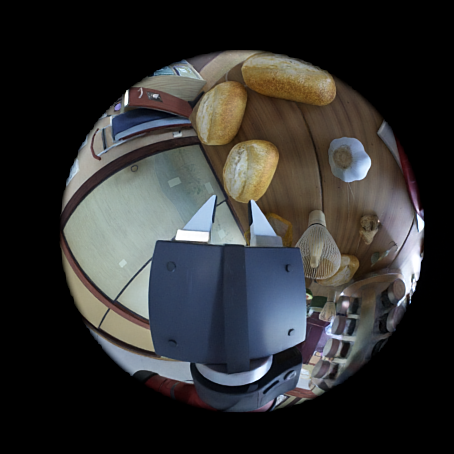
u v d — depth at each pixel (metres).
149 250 0.602
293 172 0.117
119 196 0.373
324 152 0.073
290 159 0.107
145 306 0.511
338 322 0.095
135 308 0.426
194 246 0.057
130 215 0.469
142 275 0.554
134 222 0.500
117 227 0.387
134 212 0.493
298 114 0.056
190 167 0.812
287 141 0.091
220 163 0.175
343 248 0.130
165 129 0.488
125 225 0.441
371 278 0.084
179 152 0.688
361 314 0.065
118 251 0.391
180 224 0.813
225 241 1.284
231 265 0.056
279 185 0.144
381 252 0.068
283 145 0.098
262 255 0.065
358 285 0.116
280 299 0.054
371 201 0.060
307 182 0.114
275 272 0.062
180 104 0.306
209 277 0.052
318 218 0.113
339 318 0.102
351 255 0.118
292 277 0.063
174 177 0.713
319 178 0.100
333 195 0.100
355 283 0.121
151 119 0.250
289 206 0.158
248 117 0.087
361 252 0.103
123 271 0.407
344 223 0.108
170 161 0.648
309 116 0.051
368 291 0.082
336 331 0.084
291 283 0.061
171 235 0.753
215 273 0.054
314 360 0.891
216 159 0.172
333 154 0.054
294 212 0.159
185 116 0.403
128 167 0.374
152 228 0.621
